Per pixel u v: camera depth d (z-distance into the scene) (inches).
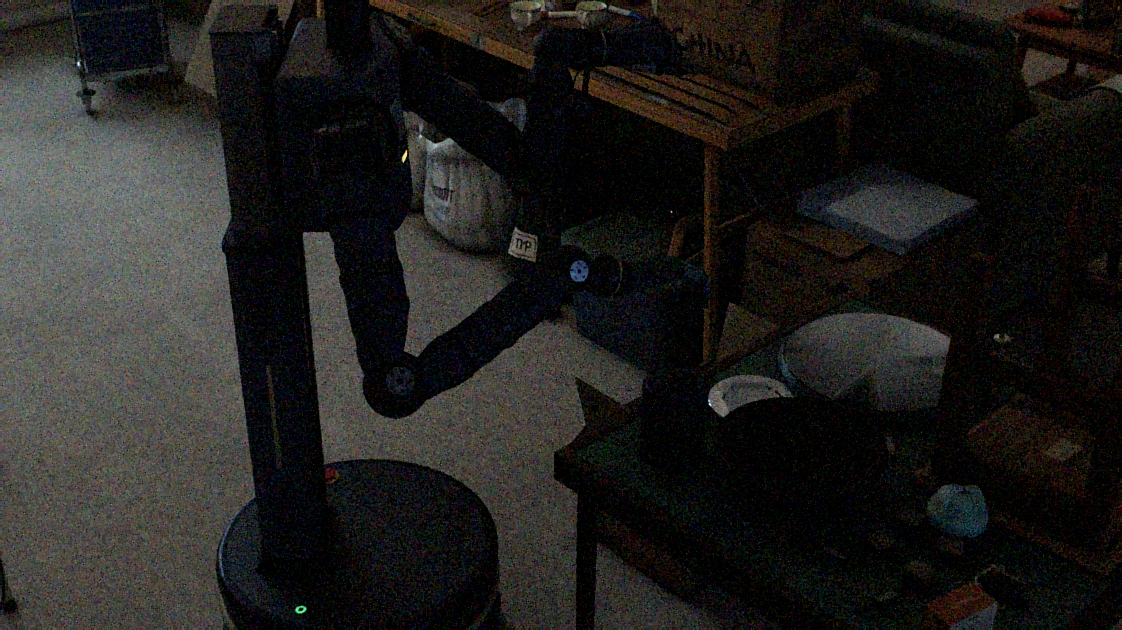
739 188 154.77
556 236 151.15
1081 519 75.64
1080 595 73.99
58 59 223.44
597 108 174.45
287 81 80.78
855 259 122.52
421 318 152.90
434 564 101.85
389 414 77.27
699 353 144.88
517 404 138.40
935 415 87.27
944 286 128.42
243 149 86.03
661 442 82.54
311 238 169.42
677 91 129.48
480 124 95.71
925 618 70.14
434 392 77.87
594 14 144.43
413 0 155.01
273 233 88.88
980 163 135.41
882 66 139.17
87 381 142.02
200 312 154.04
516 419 136.14
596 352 146.81
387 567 101.57
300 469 97.44
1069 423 86.44
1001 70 132.95
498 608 107.09
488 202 162.18
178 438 133.41
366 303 76.88
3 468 129.29
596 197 149.53
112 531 121.41
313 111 81.55
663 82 133.26
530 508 124.16
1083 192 82.02
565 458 84.64
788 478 82.07
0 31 232.10
